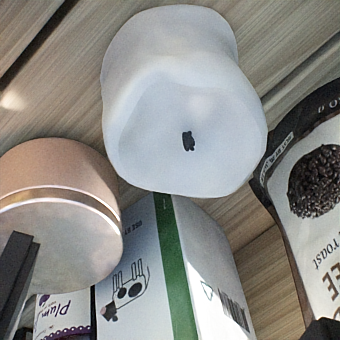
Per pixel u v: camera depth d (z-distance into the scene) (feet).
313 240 0.792
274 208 0.988
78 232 0.847
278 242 1.143
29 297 1.259
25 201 0.790
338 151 0.803
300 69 0.945
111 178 0.937
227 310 0.908
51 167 0.851
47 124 0.935
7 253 0.365
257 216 1.166
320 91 0.944
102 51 0.854
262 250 1.167
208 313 0.840
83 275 0.921
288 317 1.024
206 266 0.946
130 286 0.934
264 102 0.977
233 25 0.852
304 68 0.938
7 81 0.901
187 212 1.033
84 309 1.066
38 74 0.867
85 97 0.907
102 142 0.977
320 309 0.757
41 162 0.861
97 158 0.931
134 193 1.073
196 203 1.115
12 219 0.809
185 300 0.832
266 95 0.983
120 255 0.898
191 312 0.811
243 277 1.170
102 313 0.944
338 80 0.939
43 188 0.809
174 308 0.835
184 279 0.862
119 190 1.062
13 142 0.951
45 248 0.862
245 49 0.884
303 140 0.877
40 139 0.916
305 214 0.818
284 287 1.069
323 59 0.918
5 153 0.926
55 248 0.865
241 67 0.906
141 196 1.081
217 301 0.894
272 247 1.149
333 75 0.941
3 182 0.849
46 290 0.935
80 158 0.895
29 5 0.789
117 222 0.867
